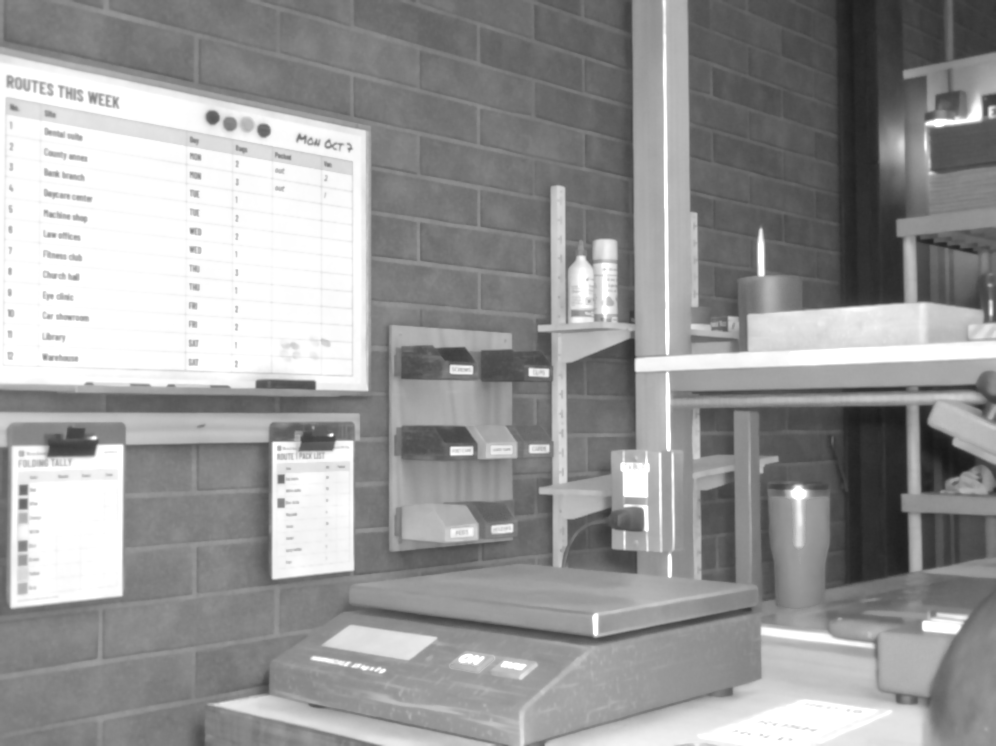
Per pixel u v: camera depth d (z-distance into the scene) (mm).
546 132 3419
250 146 2707
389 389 2983
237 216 2678
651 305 1585
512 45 3335
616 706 1055
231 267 2663
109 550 2425
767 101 4222
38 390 2347
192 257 2596
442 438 3032
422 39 3103
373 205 2972
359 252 2914
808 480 4329
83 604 2418
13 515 2291
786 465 4235
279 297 2749
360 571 2907
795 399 1453
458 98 3188
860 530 4545
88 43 2464
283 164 2768
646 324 1590
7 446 2304
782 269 4253
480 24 3254
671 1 1596
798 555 1763
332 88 2896
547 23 3437
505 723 981
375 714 1076
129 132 2502
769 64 4236
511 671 1025
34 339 2348
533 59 3392
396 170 3031
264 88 2760
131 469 2502
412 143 3066
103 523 2417
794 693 1219
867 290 4563
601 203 3578
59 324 2384
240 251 2680
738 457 1747
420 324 3070
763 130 4196
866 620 1422
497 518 3085
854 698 1196
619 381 3608
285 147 2773
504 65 3310
